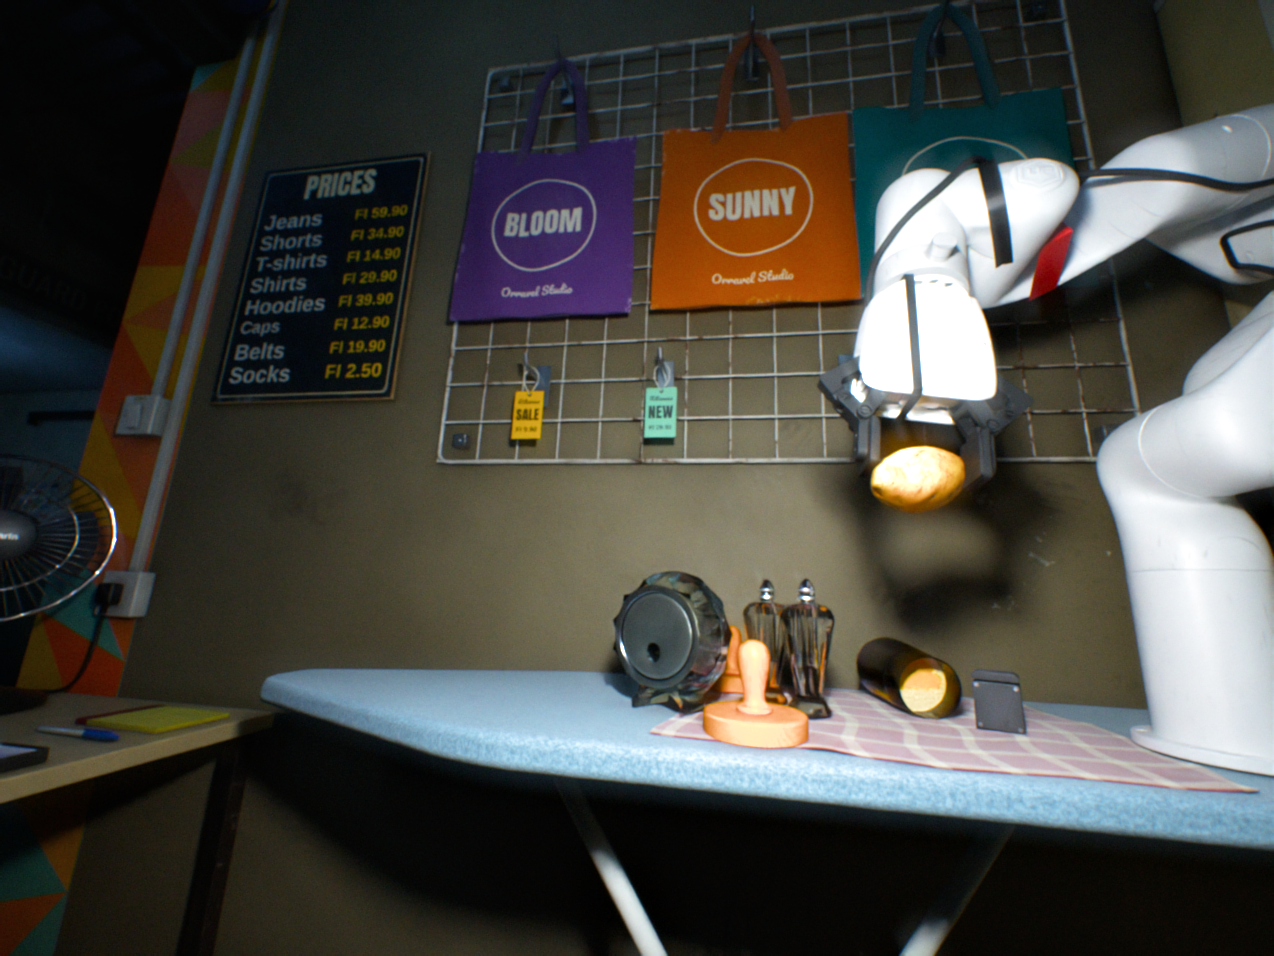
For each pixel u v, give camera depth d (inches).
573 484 36.07
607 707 21.37
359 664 35.71
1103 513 30.15
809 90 39.38
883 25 40.39
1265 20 29.10
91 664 39.26
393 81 48.09
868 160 34.83
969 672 29.47
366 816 33.30
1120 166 19.46
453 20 48.59
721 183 36.06
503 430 37.94
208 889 30.64
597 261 36.32
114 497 42.49
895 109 35.55
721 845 29.59
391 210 44.07
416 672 28.06
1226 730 16.54
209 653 37.85
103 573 40.97
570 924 29.96
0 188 139.22
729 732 16.75
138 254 164.91
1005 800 14.12
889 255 18.24
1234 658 16.73
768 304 34.08
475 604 35.29
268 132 49.36
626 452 35.95
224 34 51.36
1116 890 26.21
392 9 50.36
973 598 30.29
